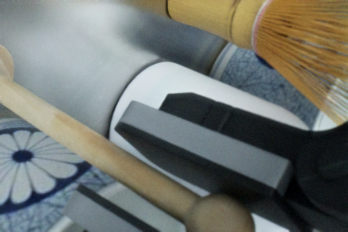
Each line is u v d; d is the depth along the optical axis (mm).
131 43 231
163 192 102
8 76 157
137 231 90
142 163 109
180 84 225
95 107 226
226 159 89
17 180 147
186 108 105
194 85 223
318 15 197
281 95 240
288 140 90
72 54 209
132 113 107
